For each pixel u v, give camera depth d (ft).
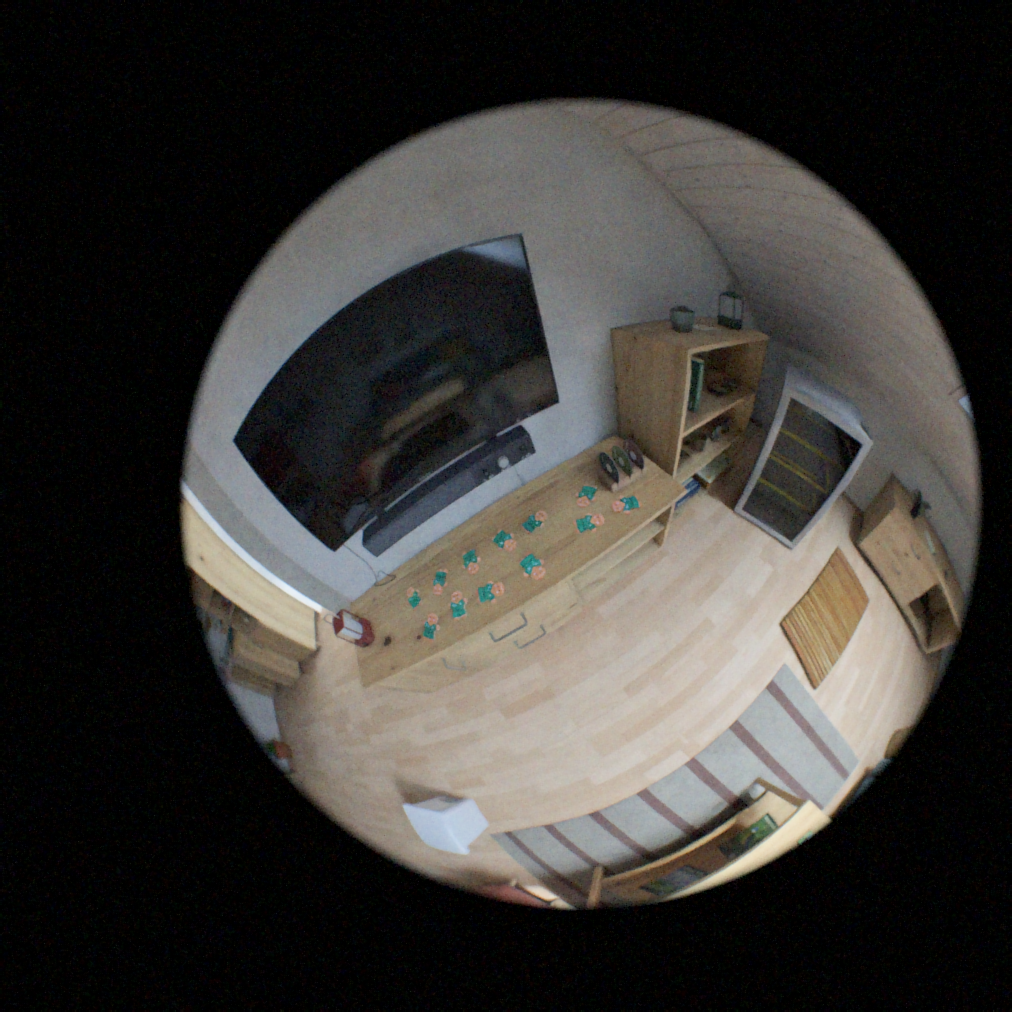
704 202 0.959
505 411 2.170
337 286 0.542
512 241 1.055
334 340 0.768
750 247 1.406
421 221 0.586
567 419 2.960
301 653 2.350
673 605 3.475
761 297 2.535
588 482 2.938
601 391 2.957
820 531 3.519
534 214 1.012
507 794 1.621
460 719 2.555
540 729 2.494
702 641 3.019
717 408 2.866
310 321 0.549
